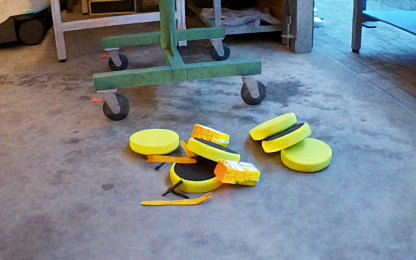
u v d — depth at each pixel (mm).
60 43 2085
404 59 1922
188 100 1545
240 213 902
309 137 1220
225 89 1632
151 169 1101
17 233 837
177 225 874
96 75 1337
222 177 960
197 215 905
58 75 1919
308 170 1028
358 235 784
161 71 1349
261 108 1443
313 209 891
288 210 898
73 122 1405
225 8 2554
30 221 883
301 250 767
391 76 1690
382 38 2334
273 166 1082
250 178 987
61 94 1672
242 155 1148
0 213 906
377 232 783
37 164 1136
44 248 795
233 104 1489
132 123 1379
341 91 1553
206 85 1685
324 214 869
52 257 770
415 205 846
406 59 1921
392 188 926
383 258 704
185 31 1872
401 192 904
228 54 1961
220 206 932
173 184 1023
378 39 2310
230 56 2054
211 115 1410
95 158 1166
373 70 1774
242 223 868
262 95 1458
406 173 979
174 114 1433
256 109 1437
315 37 2368
